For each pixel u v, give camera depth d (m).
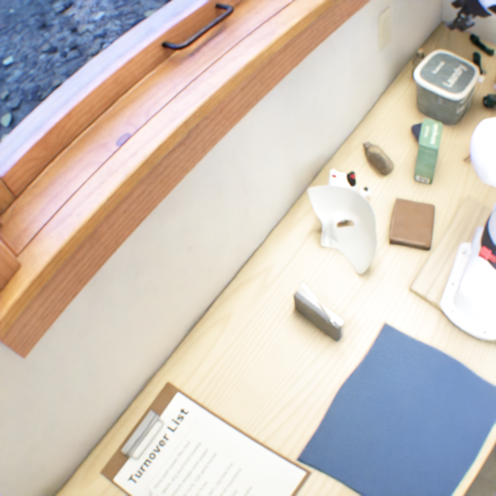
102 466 0.820
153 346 0.866
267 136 0.854
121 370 0.813
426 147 0.950
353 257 0.966
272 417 0.832
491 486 1.385
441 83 1.055
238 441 0.813
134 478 0.797
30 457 0.688
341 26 0.880
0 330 0.482
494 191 1.004
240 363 0.896
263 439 0.812
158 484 0.787
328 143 1.082
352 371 0.848
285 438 0.807
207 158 0.741
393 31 1.103
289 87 0.836
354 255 0.965
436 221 0.988
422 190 1.036
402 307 0.901
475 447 0.722
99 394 0.788
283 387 0.858
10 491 0.665
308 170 1.060
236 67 0.628
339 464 0.761
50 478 0.762
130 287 0.731
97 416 0.812
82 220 0.527
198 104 0.598
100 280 0.665
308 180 1.085
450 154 1.078
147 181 0.628
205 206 0.799
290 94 0.850
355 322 0.902
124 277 0.708
